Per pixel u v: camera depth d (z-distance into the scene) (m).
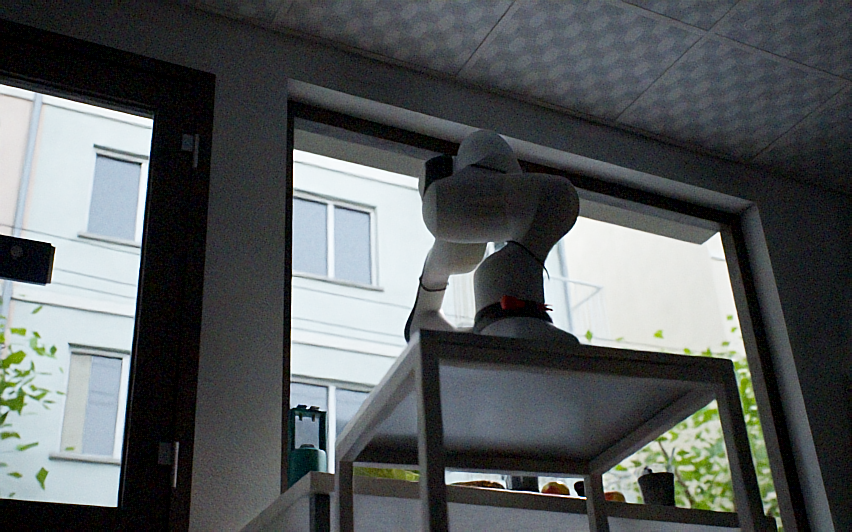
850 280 3.693
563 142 3.323
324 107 3.040
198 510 2.240
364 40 3.034
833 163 3.749
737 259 3.602
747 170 3.708
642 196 3.521
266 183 2.715
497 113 3.243
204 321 2.452
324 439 2.252
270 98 2.851
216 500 2.269
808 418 3.264
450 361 1.274
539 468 1.695
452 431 1.566
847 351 3.504
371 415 1.440
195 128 2.691
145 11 2.789
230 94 2.793
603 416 1.544
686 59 3.185
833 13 3.043
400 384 1.331
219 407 2.370
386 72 3.101
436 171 1.942
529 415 1.523
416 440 1.592
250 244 2.607
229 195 2.645
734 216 3.700
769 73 3.273
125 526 2.157
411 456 1.630
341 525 1.539
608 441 1.646
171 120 2.670
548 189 1.638
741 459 1.342
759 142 3.605
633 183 3.493
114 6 2.749
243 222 2.627
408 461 1.625
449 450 1.642
